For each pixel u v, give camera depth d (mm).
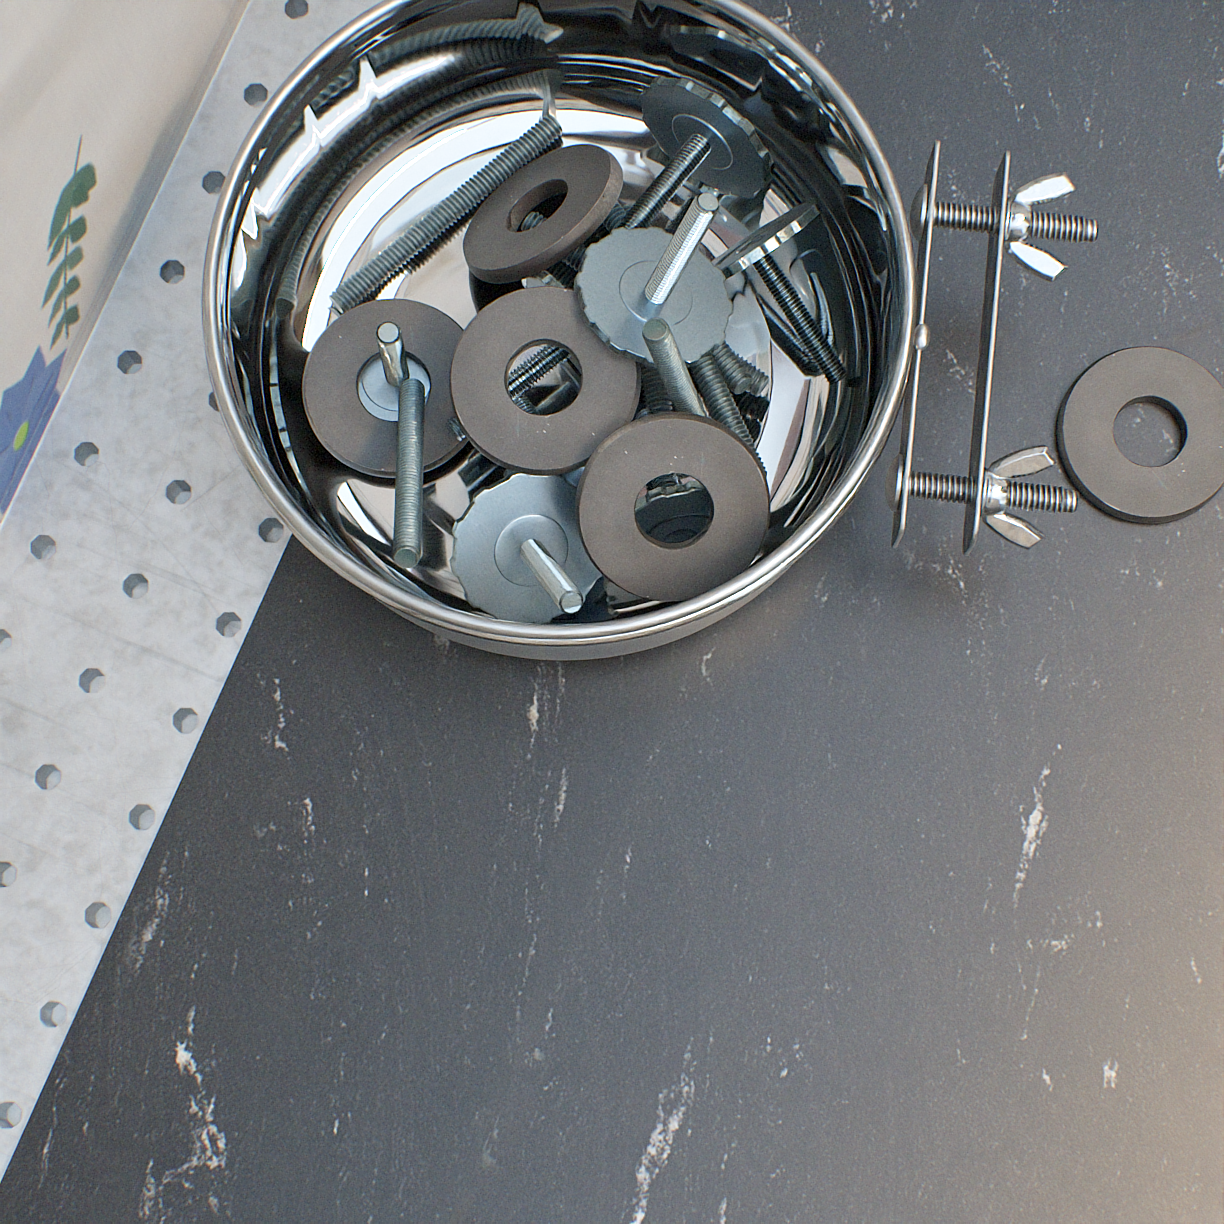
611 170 599
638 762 604
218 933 596
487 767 603
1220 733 604
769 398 619
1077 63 637
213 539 616
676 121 608
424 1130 587
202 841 600
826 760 603
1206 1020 591
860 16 639
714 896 597
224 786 603
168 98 613
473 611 608
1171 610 610
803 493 613
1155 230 628
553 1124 588
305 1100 589
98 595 614
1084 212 629
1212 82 636
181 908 597
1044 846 599
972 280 626
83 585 614
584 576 592
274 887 598
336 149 610
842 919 596
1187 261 627
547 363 598
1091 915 596
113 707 609
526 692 607
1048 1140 586
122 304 628
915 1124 587
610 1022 592
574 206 597
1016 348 623
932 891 597
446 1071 590
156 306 628
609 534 569
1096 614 610
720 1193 584
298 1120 588
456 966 595
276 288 615
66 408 623
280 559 613
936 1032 591
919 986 593
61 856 602
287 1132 587
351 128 608
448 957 595
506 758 604
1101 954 594
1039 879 598
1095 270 626
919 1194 584
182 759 606
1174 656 608
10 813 604
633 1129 587
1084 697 606
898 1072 589
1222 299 625
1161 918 596
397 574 609
